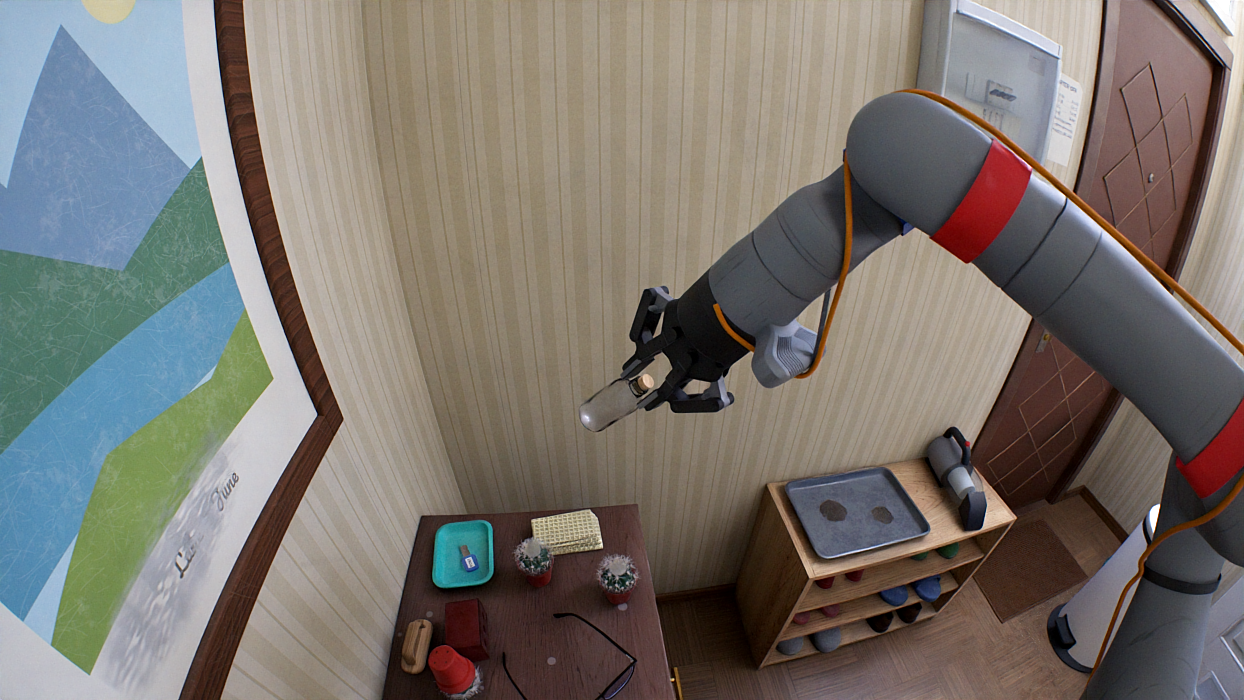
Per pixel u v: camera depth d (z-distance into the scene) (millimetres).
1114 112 696
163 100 195
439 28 541
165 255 225
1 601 74
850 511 1059
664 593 1403
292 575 368
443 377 868
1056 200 174
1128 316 153
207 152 256
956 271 880
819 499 1099
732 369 946
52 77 98
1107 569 978
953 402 1111
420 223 702
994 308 952
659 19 577
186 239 246
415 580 649
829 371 984
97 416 164
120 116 160
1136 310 150
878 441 1144
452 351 840
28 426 112
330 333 504
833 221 267
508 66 590
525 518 771
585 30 575
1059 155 736
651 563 1299
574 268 785
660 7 567
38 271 118
